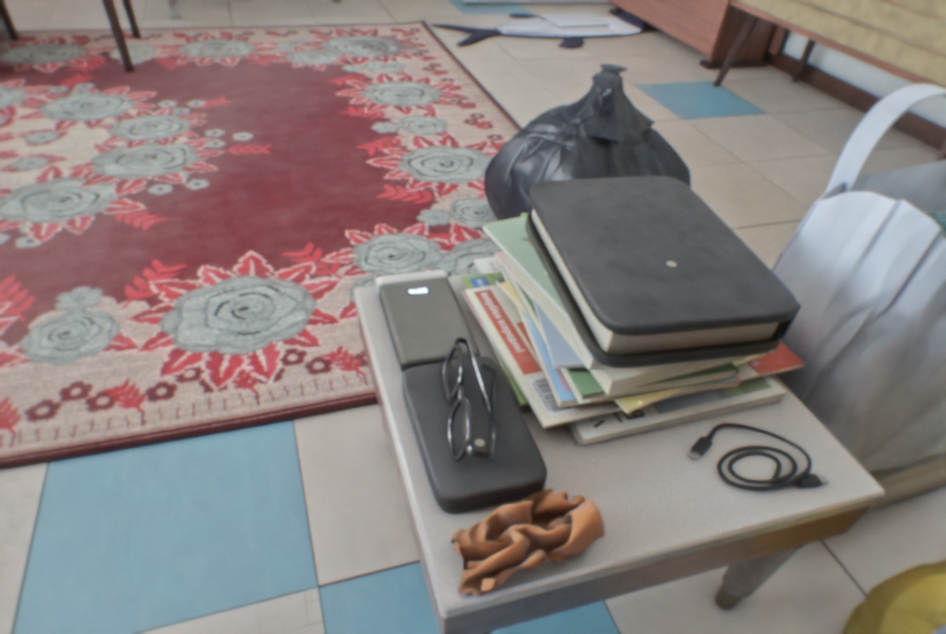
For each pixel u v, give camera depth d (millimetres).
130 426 871
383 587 723
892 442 656
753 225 1419
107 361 964
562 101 1940
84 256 1166
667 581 533
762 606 733
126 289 1100
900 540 812
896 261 537
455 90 1940
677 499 515
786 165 1679
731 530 496
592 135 1104
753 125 1885
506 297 674
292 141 1594
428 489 508
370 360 676
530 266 589
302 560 742
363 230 1293
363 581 727
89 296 1079
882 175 675
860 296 567
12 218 1249
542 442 553
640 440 561
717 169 1633
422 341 613
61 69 1875
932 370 571
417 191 1433
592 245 538
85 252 1176
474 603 443
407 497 549
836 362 610
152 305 1071
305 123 1683
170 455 845
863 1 1562
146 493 799
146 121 1632
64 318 1033
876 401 603
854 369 591
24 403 891
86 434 856
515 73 2113
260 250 1215
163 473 823
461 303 697
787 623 719
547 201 592
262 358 989
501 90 1981
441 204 1394
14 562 720
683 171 1206
